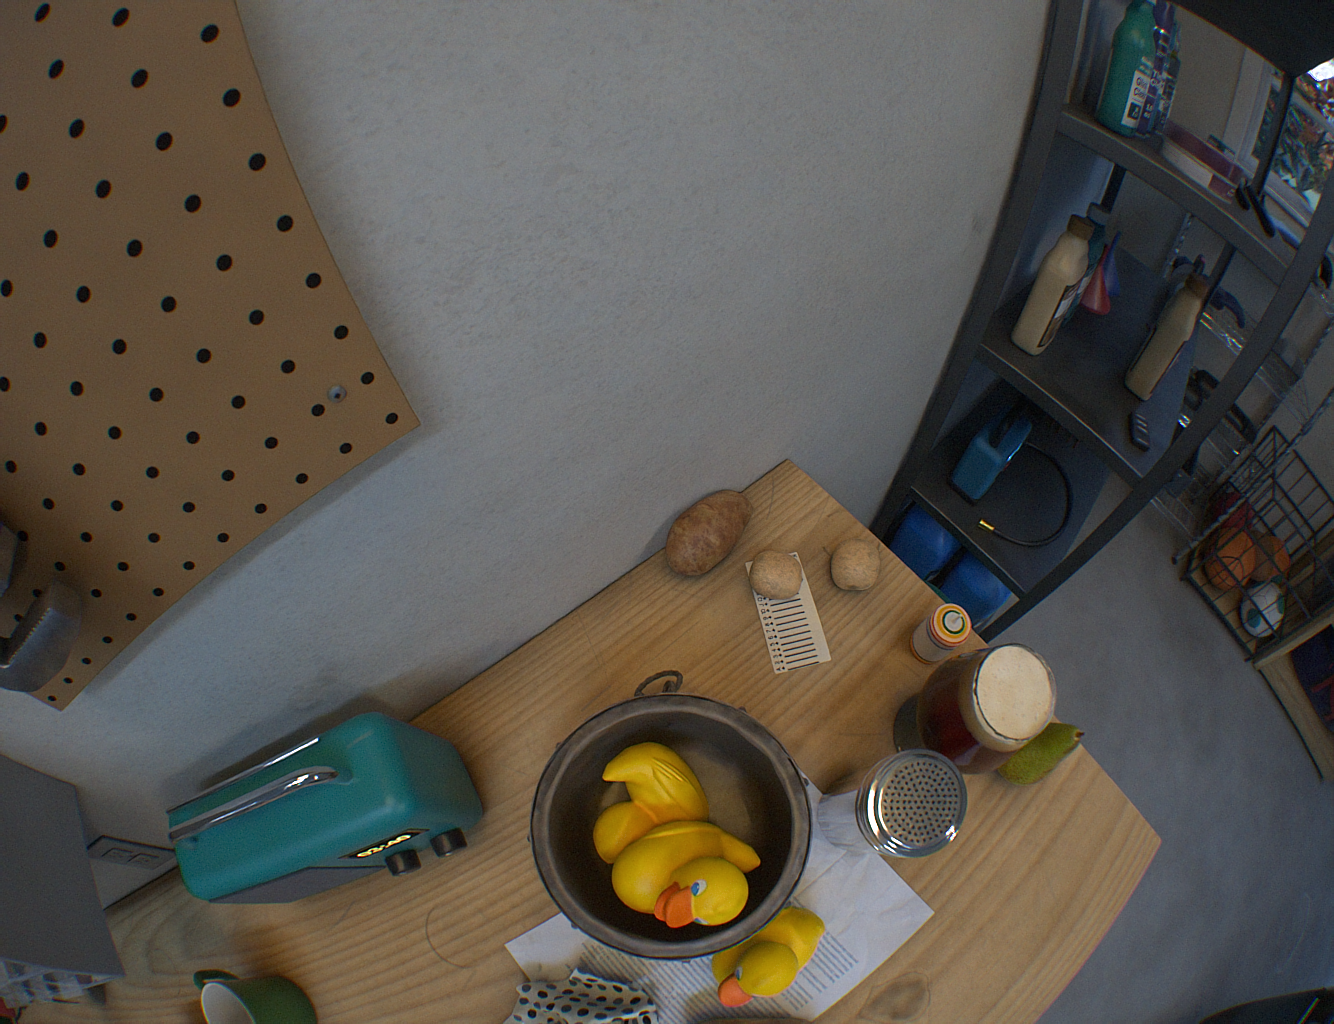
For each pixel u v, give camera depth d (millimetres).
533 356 273
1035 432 1056
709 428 437
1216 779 854
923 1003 255
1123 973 605
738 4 183
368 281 185
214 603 219
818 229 347
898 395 707
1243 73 434
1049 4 284
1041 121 397
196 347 132
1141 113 363
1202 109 687
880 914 312
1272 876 508
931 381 778
